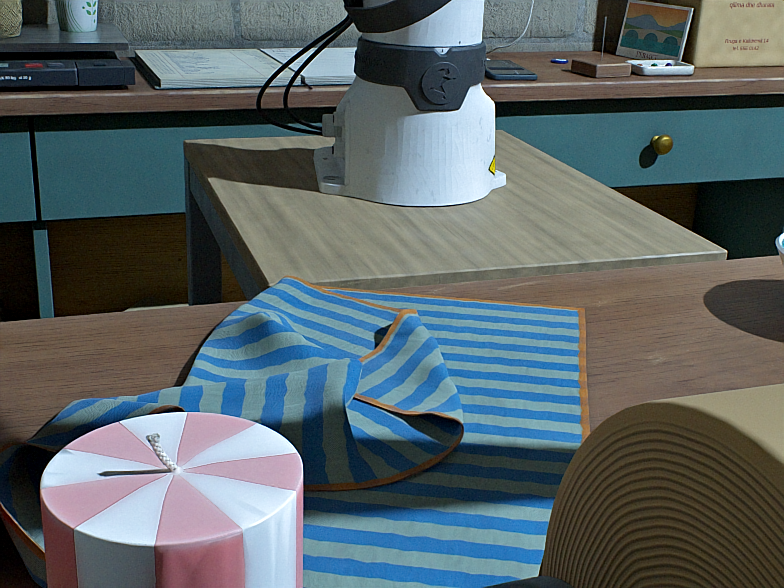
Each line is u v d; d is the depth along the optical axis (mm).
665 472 167
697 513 160
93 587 263
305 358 570
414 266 809
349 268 800
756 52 1868
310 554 421
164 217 1845
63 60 1491
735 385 587
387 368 581
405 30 925
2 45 1449
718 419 154
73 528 261
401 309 663
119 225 1824
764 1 1837
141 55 1667
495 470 488
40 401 540
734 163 1839
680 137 1785
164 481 282
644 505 174
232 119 1530
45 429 491
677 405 164
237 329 605
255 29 1789
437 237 879
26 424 517
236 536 262
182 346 610
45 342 609
